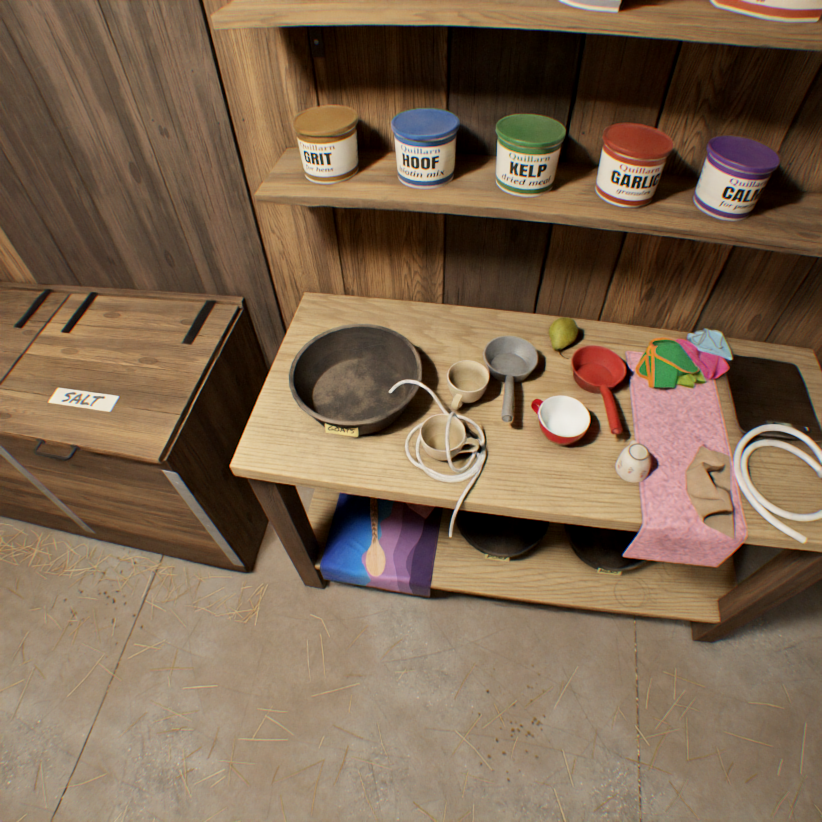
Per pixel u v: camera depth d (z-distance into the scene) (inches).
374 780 54.38
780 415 43.61
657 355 47.37
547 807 51.98
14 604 67.34
